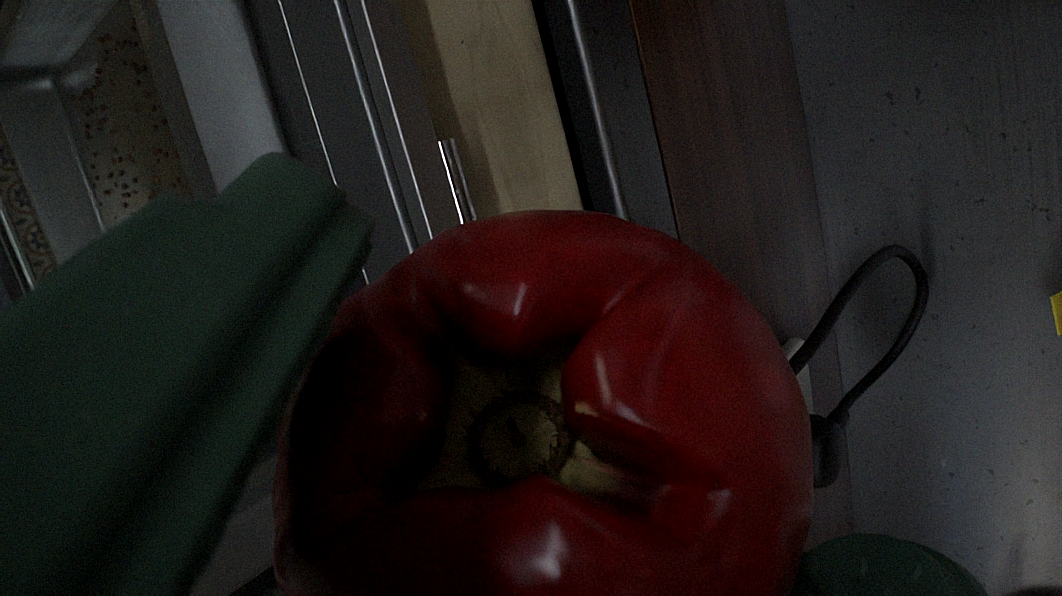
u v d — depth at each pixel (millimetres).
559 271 67
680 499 61
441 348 77
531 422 76
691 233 299
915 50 329
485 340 68
